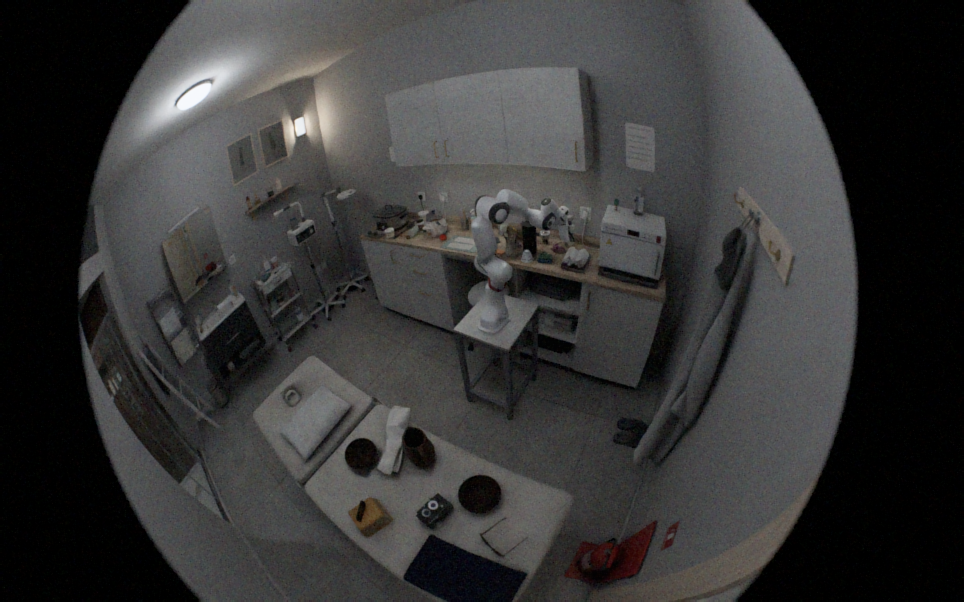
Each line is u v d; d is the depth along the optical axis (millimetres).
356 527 972
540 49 1497
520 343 2457
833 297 118
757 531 136
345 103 2609
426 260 2480
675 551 453
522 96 1505
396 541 925
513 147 1732
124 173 678
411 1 1271
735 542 192
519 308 1962
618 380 2016
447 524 992
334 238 3685
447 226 2661
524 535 909
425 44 1849
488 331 1818
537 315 1991
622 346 1859
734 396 567
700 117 1133
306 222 2925
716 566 190
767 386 367
